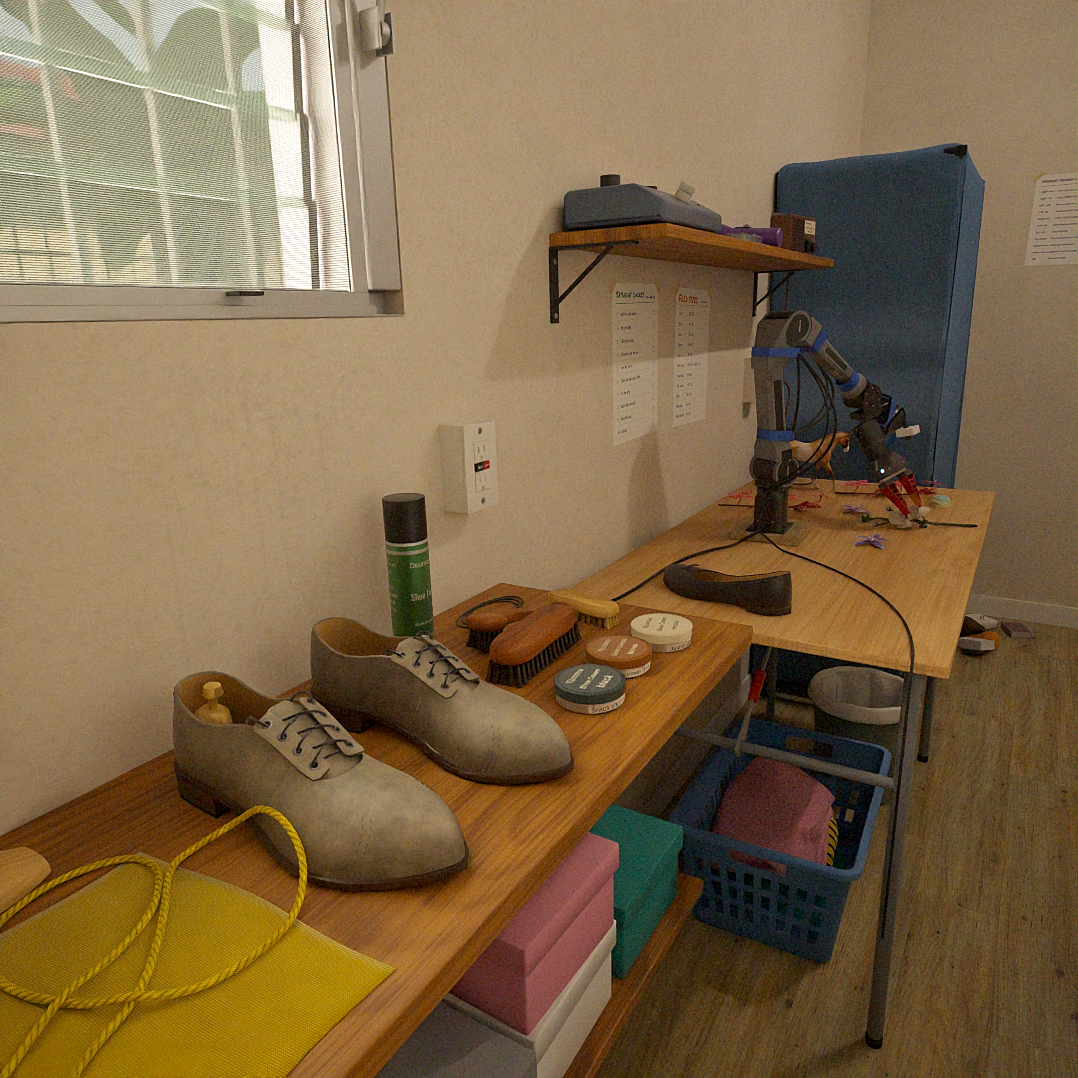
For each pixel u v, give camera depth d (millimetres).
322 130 854
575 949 850
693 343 1811
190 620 775
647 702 837
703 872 1565
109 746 719
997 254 2891
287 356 837
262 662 857
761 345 1567
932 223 2001
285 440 848
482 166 1079
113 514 696
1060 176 2742
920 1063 1305
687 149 1655
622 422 1544
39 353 629
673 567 1370
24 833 646
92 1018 469
